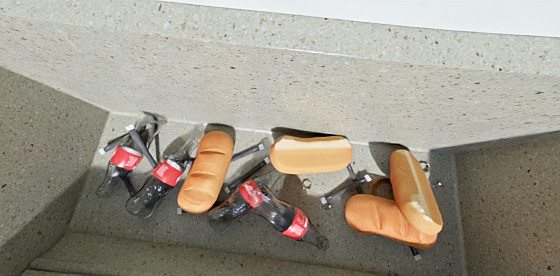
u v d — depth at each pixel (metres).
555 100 0.223
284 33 0.195
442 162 0.473
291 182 0.462
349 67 0.207
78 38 0.219
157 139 0.486
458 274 0.419
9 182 0.336
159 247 0.422
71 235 0.430
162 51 0.221
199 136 0.488
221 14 0.201
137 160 0.444
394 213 0.396
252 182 0.422
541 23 0.180
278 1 0.187
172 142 0.484
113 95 0.385
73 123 0.418
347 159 0.435
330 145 0.432
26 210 0.363
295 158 0.410
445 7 0.174
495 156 0.388
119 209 0.447
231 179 0.464
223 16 0.200
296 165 0.408
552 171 0.311
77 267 0.374
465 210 0.433
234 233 0.436
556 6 0.165
